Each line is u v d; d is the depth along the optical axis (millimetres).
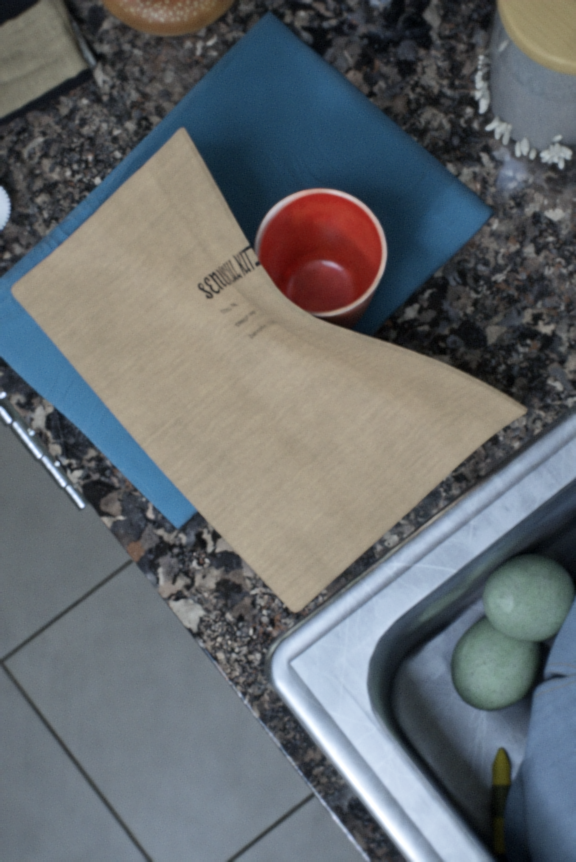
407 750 1298
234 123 1298
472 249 1282
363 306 1193
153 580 1244
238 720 2116
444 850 1206
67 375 1267
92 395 1264
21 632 2139
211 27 1315
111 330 1269
